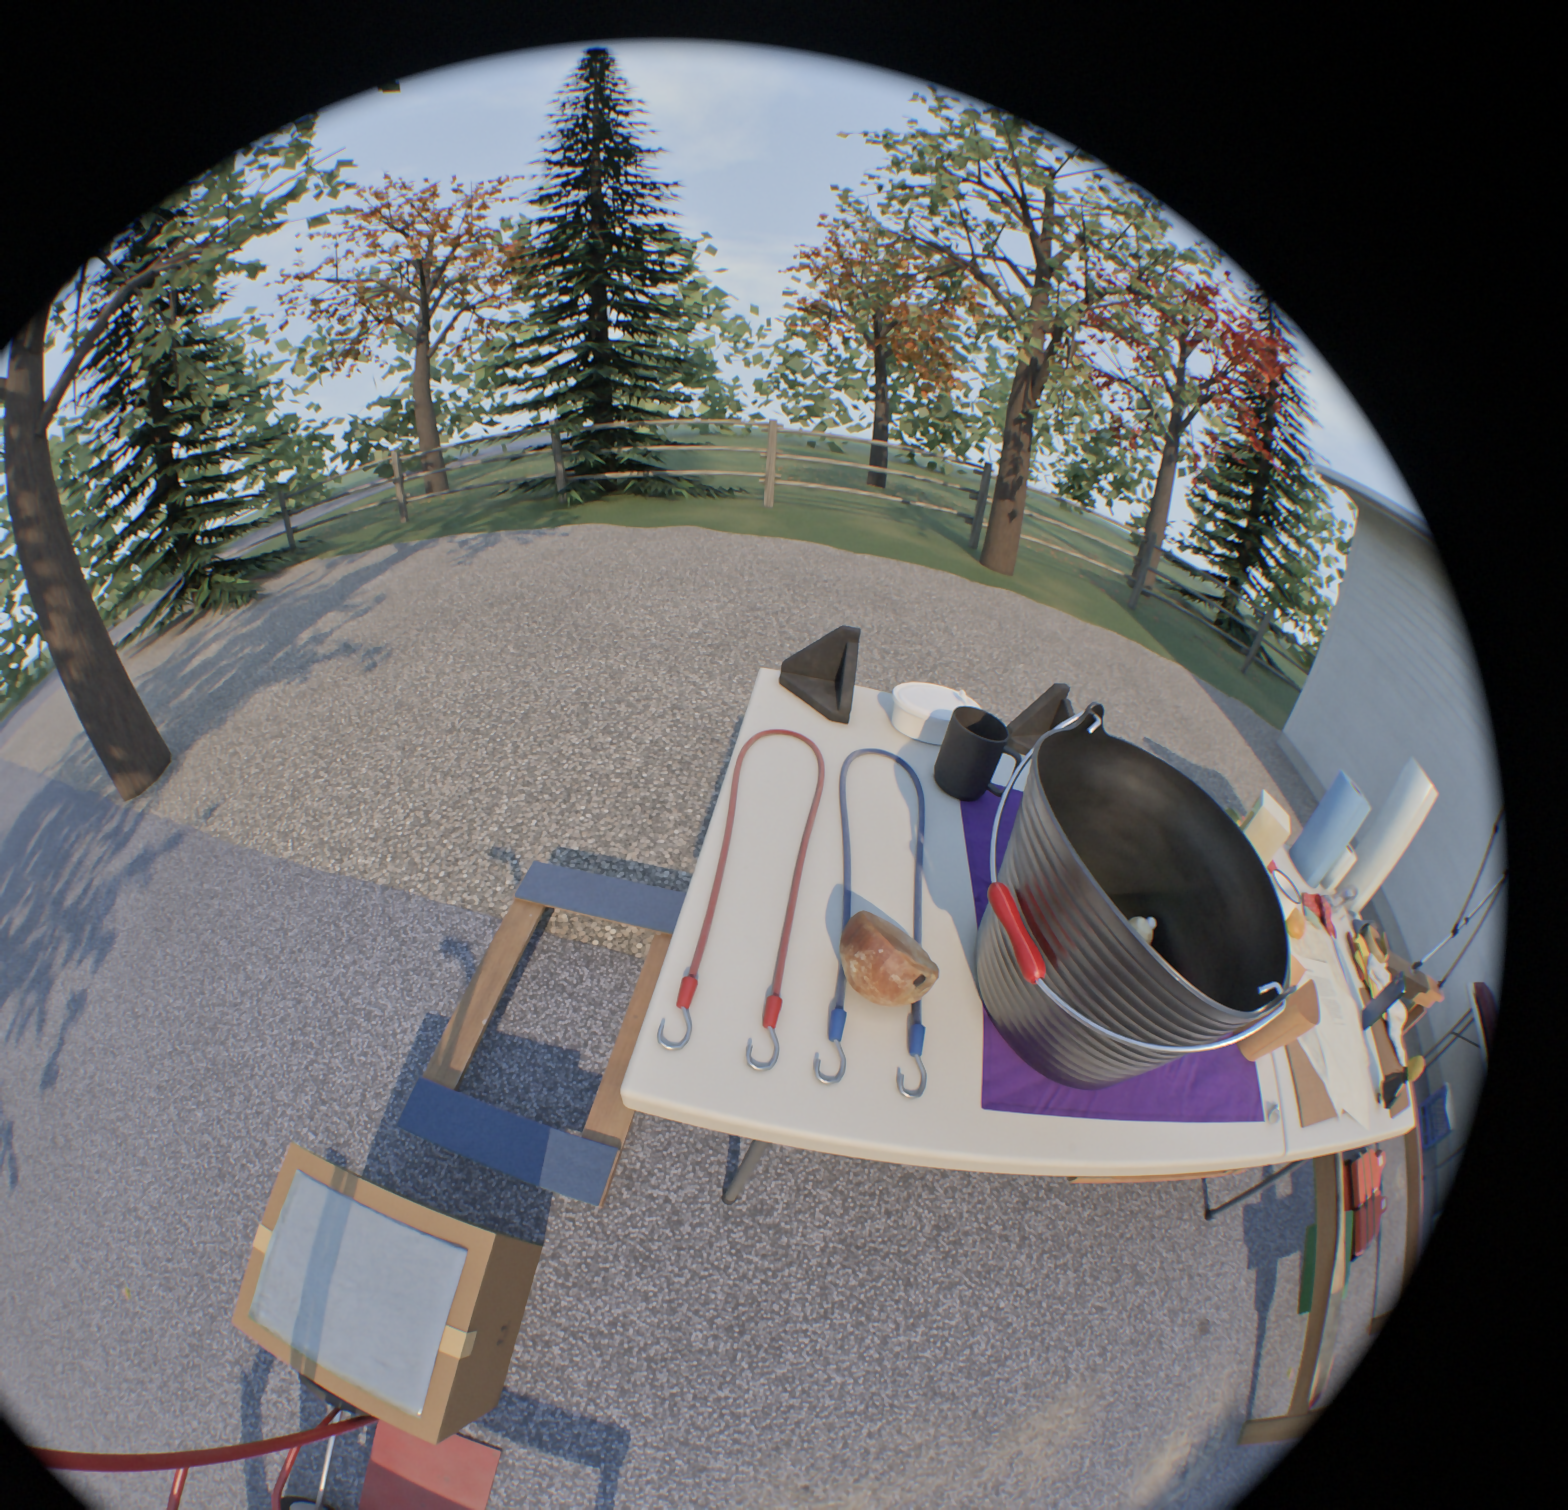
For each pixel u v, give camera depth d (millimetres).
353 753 2060
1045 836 333
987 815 656
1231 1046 391
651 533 4236
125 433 1154
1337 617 1342
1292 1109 303
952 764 647
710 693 2240
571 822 1730
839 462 4766
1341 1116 250
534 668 2440
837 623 2819
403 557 4415
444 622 2964
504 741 2041
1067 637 3179
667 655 2486
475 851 1657
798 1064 451
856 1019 477
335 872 1613
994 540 4097
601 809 1767
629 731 2055
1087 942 299
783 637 2647
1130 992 274
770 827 639
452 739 2071
